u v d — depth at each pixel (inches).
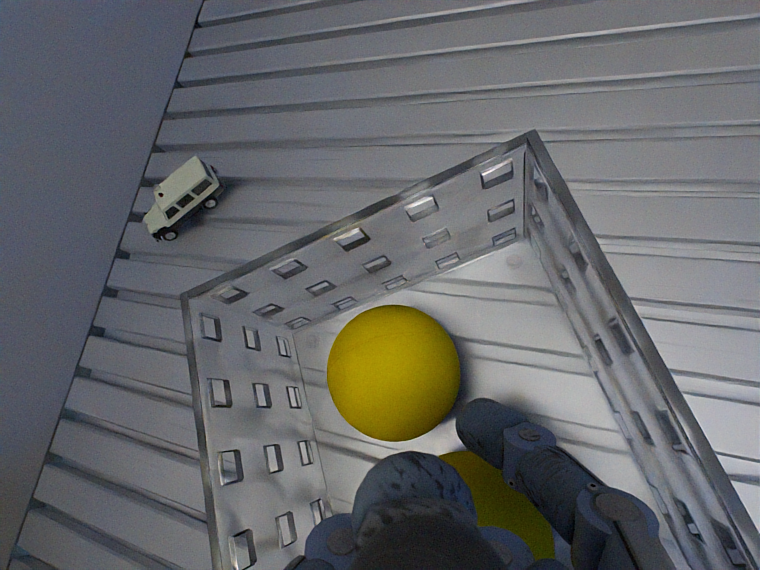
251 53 13.94
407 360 6.65
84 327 12.93
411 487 2.42
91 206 12.71
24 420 11.68
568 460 4.60
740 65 8.60
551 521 4.29
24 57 10.71
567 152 9.37
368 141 11.61
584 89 9.95
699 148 8.45
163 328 12.07
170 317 12.09
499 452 5.19
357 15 12.72
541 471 4.54
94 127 12.52
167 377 11.55
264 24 14.10
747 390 7.55
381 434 7.00
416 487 2.42
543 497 4.38
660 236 8.27
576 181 9.18
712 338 7.54
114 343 12.58
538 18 10.53
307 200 11.51
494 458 5.26
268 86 13.24
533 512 5.97
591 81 9.67
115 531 10.80
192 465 10.58
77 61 11.88
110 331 13.43
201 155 13.46
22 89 10.75
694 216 8.16
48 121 11.38
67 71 11.67
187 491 10.39
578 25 10.10
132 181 13.86
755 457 6.92
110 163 13.10
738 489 6.88
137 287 12.87
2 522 11.46
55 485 11.90
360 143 11.79
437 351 6.92
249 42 14.20
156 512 10.55
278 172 12.14
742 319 7.86
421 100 11.46
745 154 8.14
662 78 9.20
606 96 9.40
